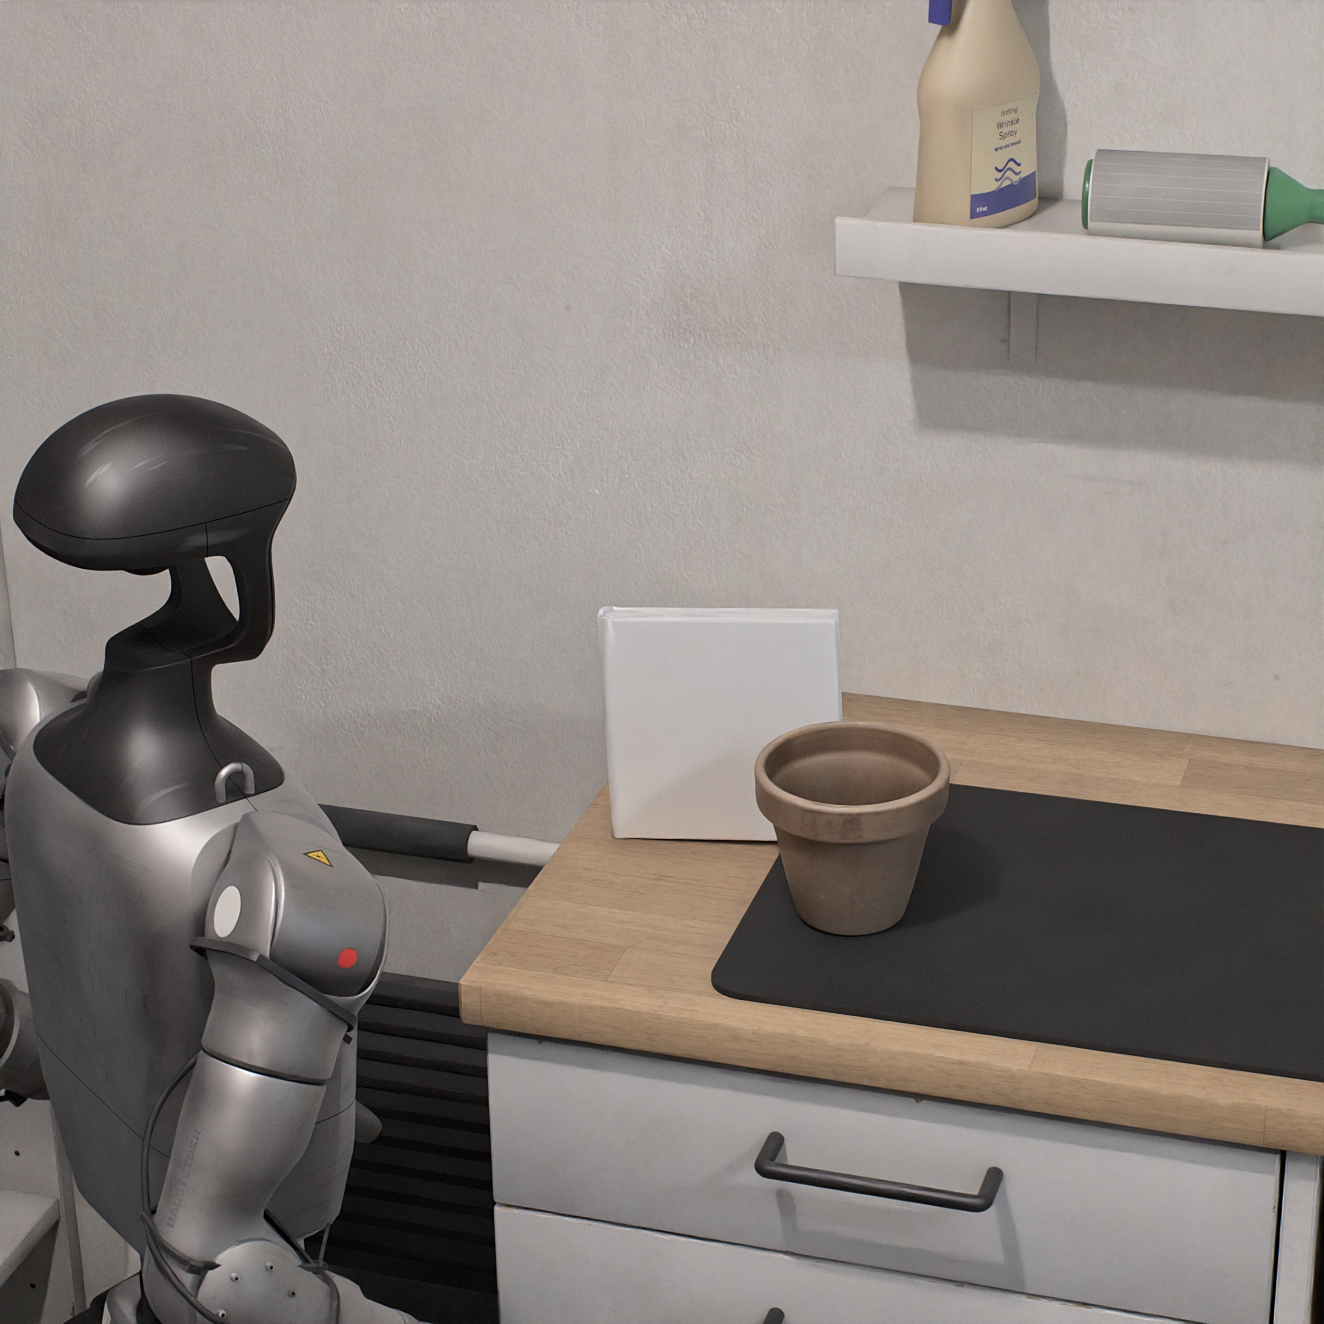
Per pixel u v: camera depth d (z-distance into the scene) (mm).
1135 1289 1838
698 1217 1911
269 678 2374
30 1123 2593
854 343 2125
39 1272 2656
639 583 2247
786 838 1887
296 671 2364
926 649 2200
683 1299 1939
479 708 2329
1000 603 2169
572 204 2147
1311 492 2070
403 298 2213
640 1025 1852
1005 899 1950
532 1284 1970
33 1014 1842
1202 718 2158
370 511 2290
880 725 1940
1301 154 1984
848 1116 1850
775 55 2062
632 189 2129
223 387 2286
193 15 2176
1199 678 2147
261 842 1644
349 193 2194
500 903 2392
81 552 1626
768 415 2165
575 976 1884
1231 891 1954
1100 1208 1823
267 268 2236
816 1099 1852
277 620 2351
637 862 2009
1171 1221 1812
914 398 2128
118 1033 1727
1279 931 1909
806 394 2151
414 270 2202
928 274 1944
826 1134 1859
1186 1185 1799
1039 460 2119
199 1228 1621
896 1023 1830
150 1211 1645
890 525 2170
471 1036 2359
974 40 1929
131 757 1693
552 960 1901
